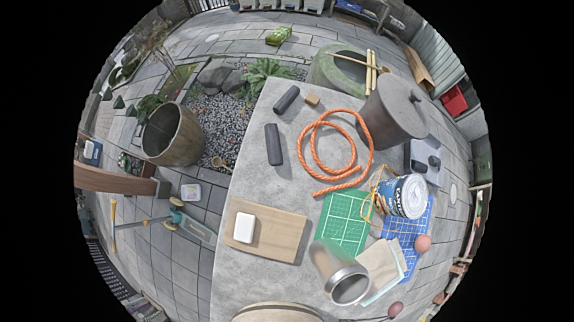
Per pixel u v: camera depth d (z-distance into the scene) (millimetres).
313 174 316
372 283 263
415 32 911
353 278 183
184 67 1163
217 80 1006
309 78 669
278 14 1367
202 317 805
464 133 1067
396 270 256
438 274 797
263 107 351
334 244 243
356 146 336
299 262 298
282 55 1179
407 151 315
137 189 638
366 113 273
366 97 493
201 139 884
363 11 1019
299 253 301
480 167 622
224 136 1061
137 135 1032
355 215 309
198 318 798
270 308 223
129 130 1097
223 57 1192
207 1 1150
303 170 328
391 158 332
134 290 737
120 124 1124
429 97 1159
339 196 316
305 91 358
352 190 317
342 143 337
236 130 1060
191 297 848
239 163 331
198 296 855
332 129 342
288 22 1313
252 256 300
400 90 191
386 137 252
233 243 288
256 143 337
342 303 132
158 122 776
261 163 330
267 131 313
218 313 267
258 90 1117
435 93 1023
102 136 1122
